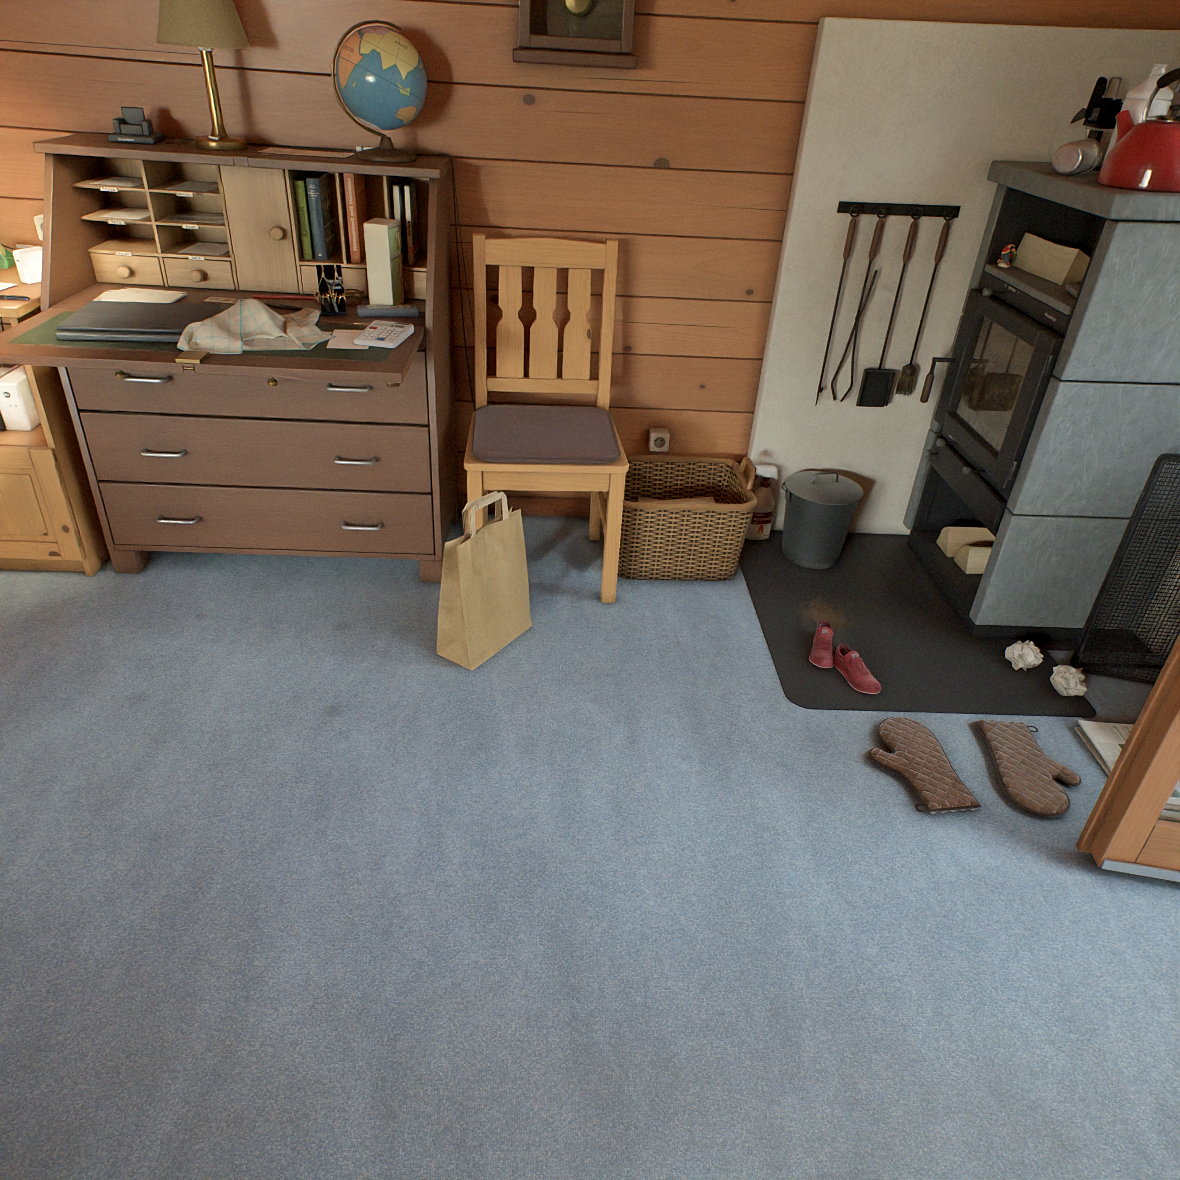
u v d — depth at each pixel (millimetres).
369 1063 1380
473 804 1848
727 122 2386
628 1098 1354
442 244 2338
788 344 2644
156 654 2232
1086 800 1955
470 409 2792
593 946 1573
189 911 1597
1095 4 2274
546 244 2402
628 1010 1474
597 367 2729
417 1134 1297
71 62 2289
